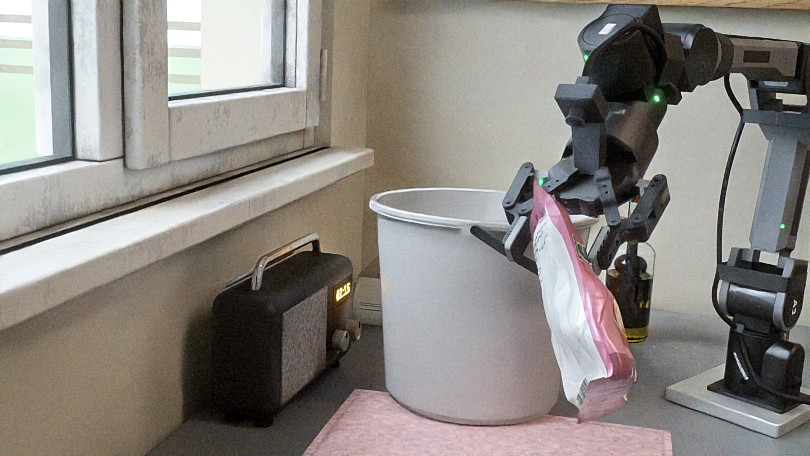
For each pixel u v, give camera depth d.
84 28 0.890
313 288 1.111
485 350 1.040
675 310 1.614
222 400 1.047
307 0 1.368
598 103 0.764
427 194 1.240
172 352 1.039
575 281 0.682
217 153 1.165
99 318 0.887
